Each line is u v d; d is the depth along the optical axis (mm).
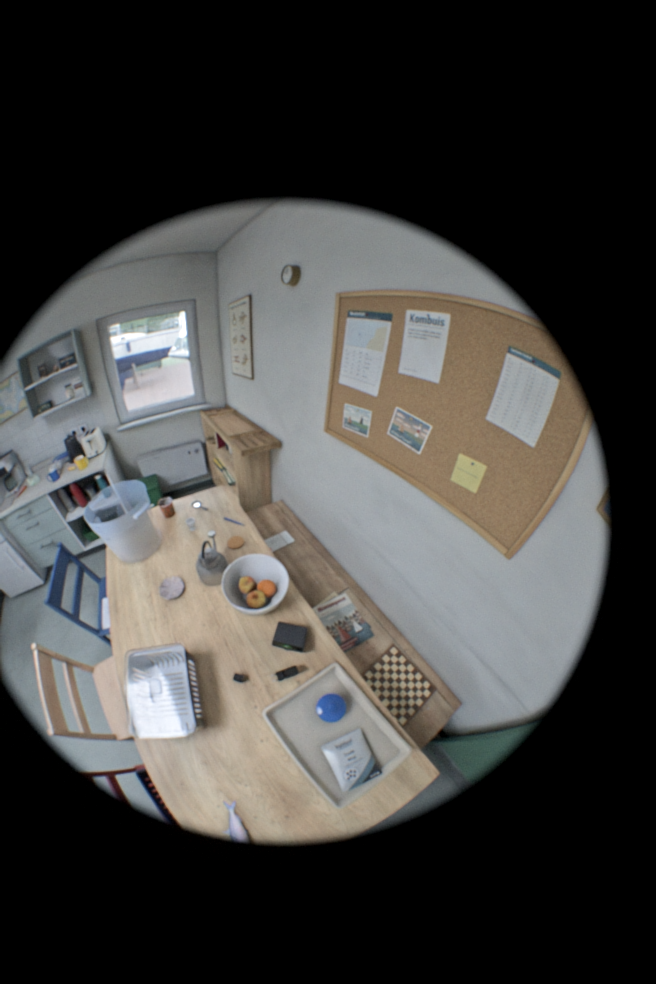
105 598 1140
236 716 575
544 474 344
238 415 1983
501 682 540
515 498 436
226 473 2270
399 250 351
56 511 1427
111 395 1599
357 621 1104
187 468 2389
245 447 1492
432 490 675
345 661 712
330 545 1420
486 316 296
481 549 582
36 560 1490
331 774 433
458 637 731
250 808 343
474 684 668
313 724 559
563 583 336
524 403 330
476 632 648
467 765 533
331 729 544
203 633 779
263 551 1075
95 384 1448
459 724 752
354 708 590
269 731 544
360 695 601
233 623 815
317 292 713
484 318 304
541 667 382
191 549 1073
